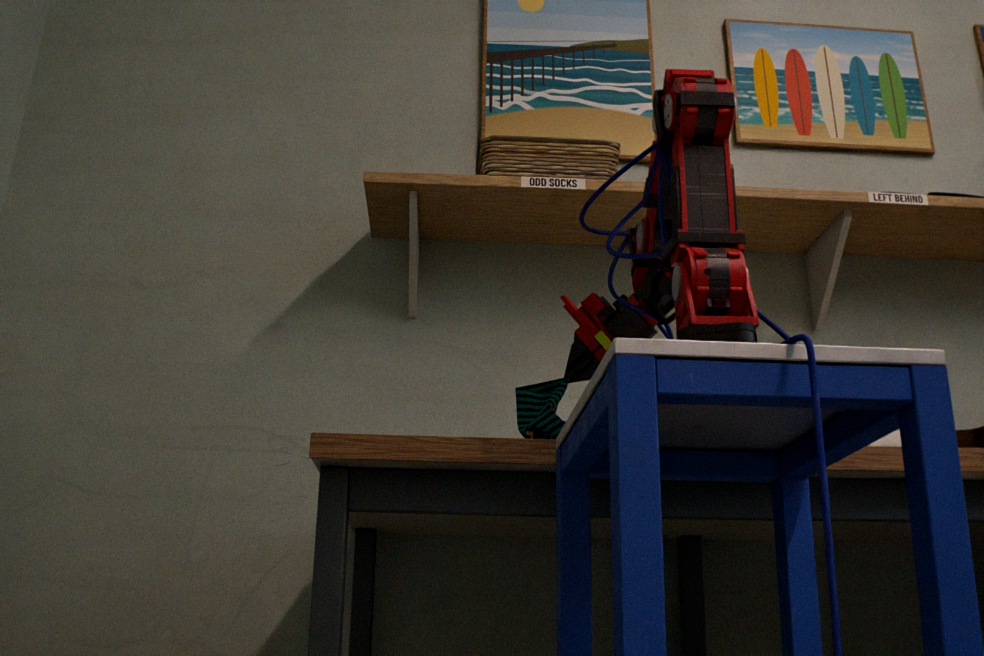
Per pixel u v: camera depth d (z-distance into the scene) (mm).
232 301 2075
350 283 2101
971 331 2128
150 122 2216
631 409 837
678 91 1156
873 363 868
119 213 2134
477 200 1960
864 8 2423
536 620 1877
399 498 1291
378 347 2054
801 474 1168
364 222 2152
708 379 853
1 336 2024
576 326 2090
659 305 1386
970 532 1833
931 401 858
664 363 855
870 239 2092
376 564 1900
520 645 1860
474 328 2078
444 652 1849
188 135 2208
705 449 1200
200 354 2031
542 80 2278
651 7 2389
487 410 2018
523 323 2087
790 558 1152
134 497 1923
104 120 2213
